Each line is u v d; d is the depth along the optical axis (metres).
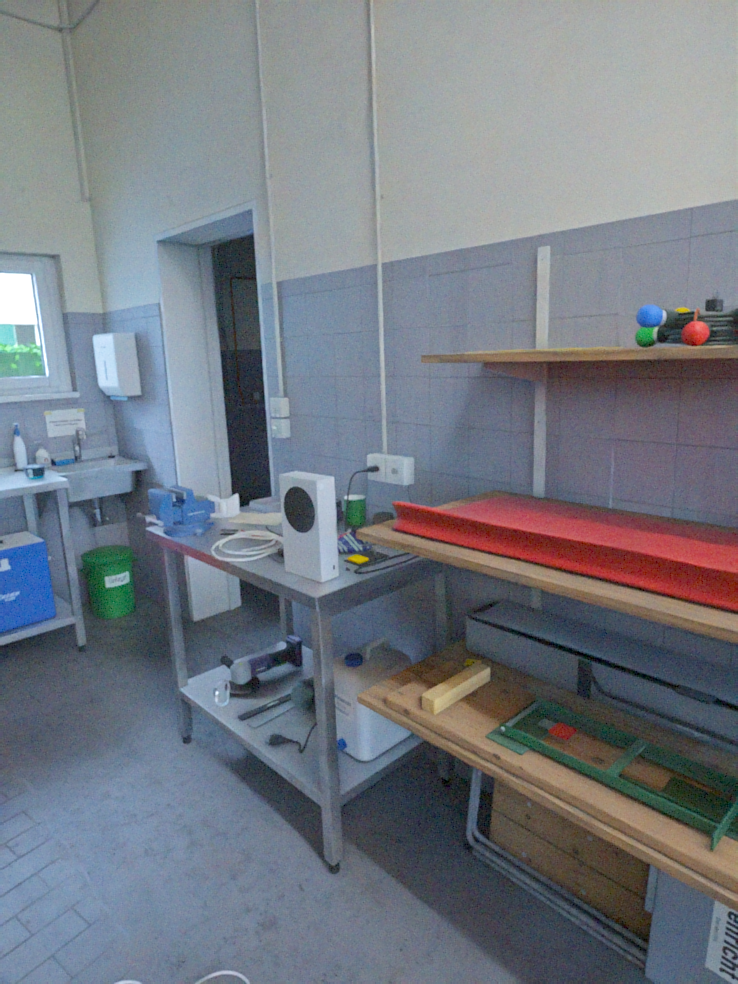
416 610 2.195
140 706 2.690
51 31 3.367
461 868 1.793
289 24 2.176
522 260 1.673
